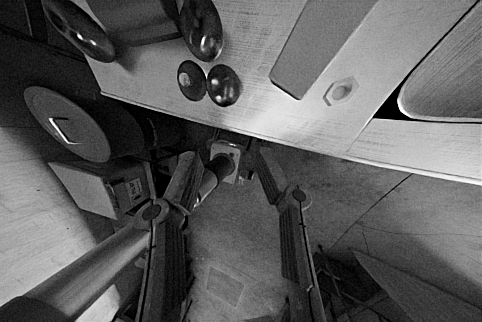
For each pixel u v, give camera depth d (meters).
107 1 0.201
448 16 0.151
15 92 0.788
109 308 1.786
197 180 0.087
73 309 0.257
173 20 0.199
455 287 1.182
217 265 2.332
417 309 1.047
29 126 0.832
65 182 0.935
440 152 0.187
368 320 1.474
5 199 0.863
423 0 0.151
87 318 1.585
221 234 1.923
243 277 2.211
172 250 0.054
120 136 0.780
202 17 0.164
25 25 0.785
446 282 1.185
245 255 1.949
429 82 0.326
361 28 0.162
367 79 0.174
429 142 0.185
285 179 0.075
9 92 0.779
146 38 0.225
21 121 0.814
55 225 1.043
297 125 0.216
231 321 3.007
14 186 0.864
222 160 0.783
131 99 0.300
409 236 1.112
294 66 0.163
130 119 0.833
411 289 1.147
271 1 0.173
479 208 0.938
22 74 0.791
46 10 0.225
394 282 1.150
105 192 0.875
